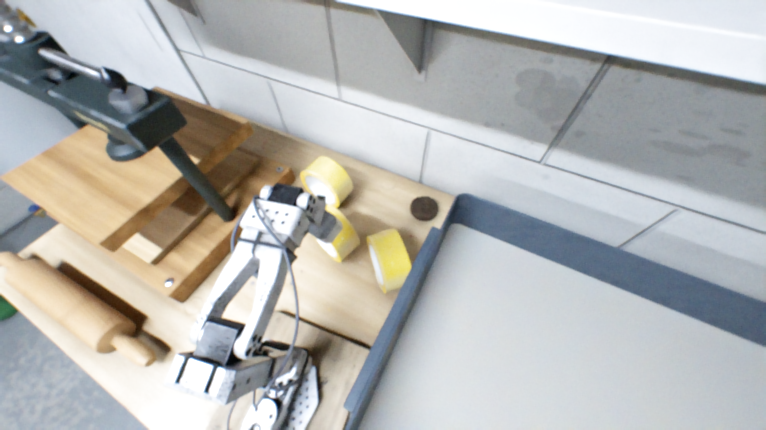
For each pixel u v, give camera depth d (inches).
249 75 26.08
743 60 5.30
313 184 24.11
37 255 22.30
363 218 23.69
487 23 6.81
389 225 23.24
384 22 11.43
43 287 18.47
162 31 26.68
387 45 17.45
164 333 18.74
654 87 12.82
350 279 20.64
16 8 39.41
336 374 16.57
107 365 17.71
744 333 14.24
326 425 15.20
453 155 21.53
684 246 18.00
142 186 17.62
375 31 17.14
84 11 31.67
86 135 20.58
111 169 18.53
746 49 5.18
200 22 23.75
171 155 15.73
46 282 18.75
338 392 16.05
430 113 19.68
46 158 19.26
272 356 10.50
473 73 16.22
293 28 19.84
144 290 20.47
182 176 18.19
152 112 13.52
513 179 20.51
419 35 15.18
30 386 46.49
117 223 16.05
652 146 14.64
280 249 9.63
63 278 19.48
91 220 16.21
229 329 8.55
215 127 20.80
